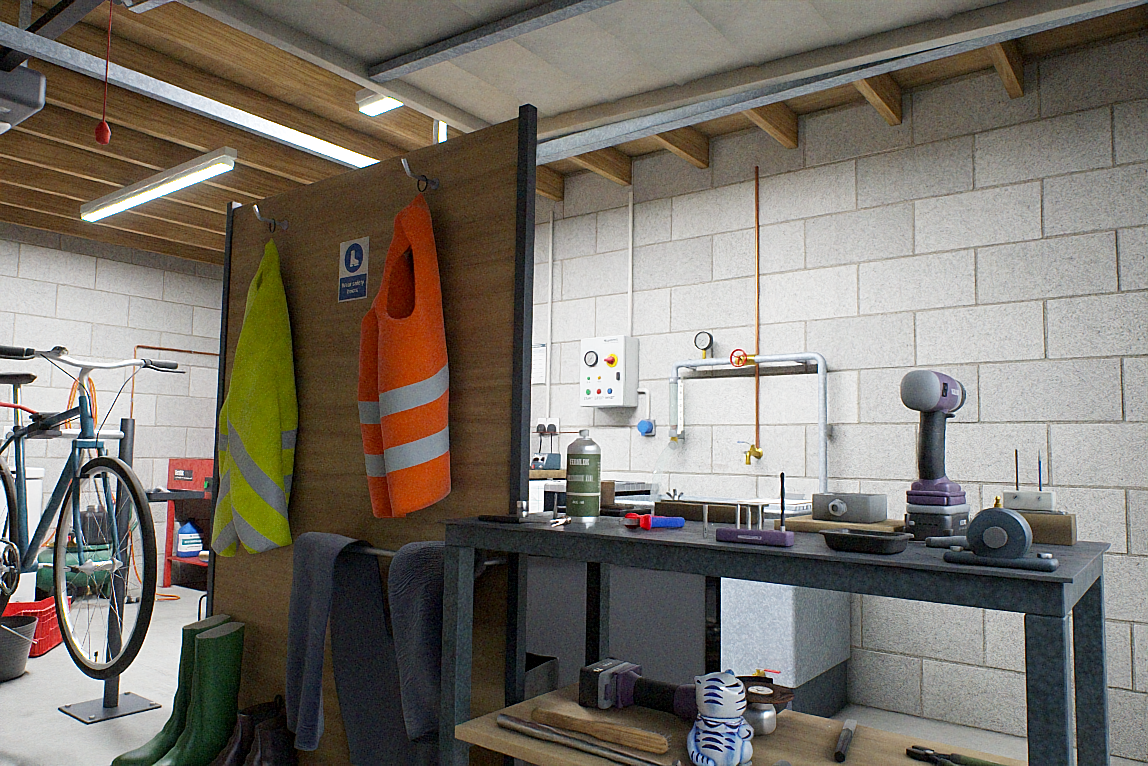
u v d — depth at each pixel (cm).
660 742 130.5
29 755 255.5
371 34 188.3
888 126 332.3
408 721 156.6
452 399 182.7
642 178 405.5
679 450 381.1
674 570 118.5
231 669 214.7
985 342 304.0
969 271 309.2
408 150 406.2
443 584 156.8
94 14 283.0
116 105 338.2
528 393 170.7
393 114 343.6
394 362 171.8
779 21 172.6
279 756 194.2
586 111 224.0
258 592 224.1
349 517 202.1
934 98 322.0
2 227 499.5
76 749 261.2
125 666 237.1
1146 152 277.6
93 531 508.6
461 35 183.6
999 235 303.8
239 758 201.3
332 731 199.9
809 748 134.8
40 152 393.5
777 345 354.8
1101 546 120.9
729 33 178.4
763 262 361.8
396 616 163.8
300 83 307.7
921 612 310.6
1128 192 280.0
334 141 372.0
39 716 292.2
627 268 407.0
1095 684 122.6
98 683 333.9
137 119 344.8
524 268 171.4
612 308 410.9
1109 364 279.5
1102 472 278.6
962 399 130.0
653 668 248.2
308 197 223.4
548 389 430.3
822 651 299.0
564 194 436.5
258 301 217.9
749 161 369.8
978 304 306.7
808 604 289.9
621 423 402.2
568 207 433.6
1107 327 280.7
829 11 167.5
